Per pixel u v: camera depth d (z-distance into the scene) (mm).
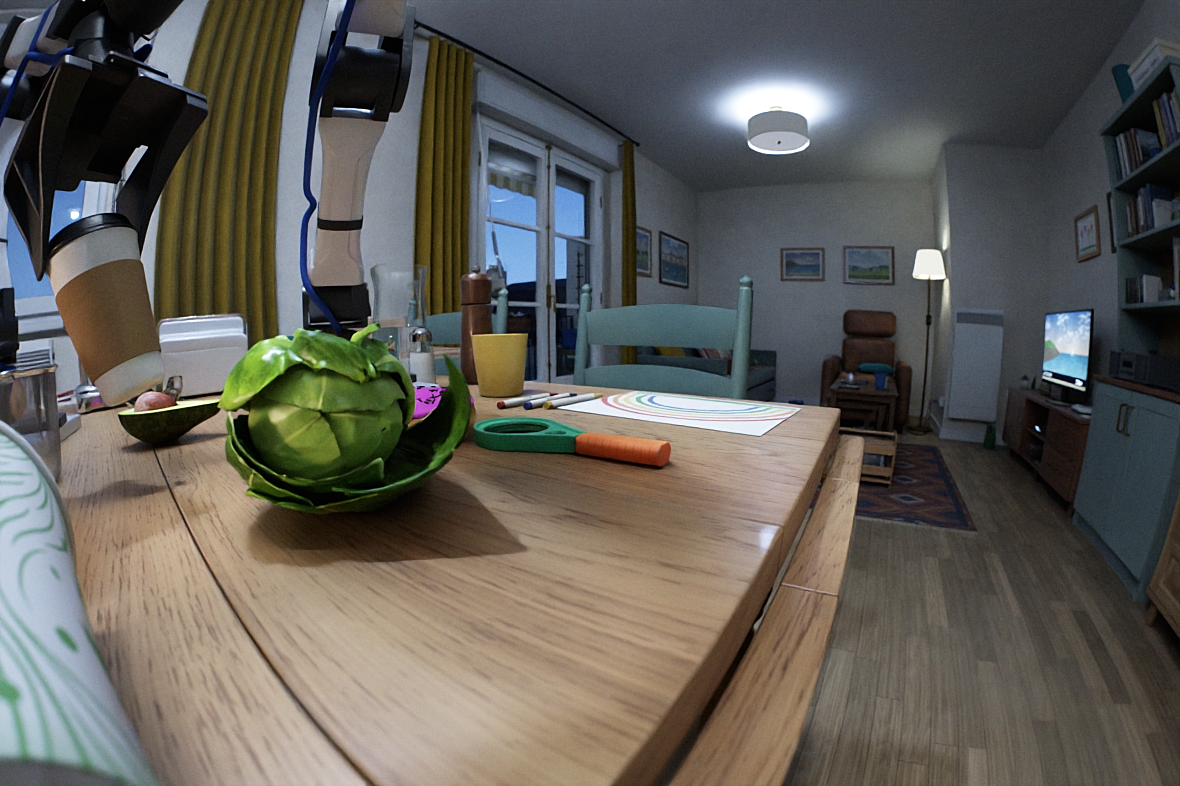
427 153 1895
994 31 1290
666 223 4510
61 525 62
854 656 998
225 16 971
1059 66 1290
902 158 3292
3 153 155
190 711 66
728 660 131
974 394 2959
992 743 597
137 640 82
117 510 160
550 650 111
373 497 165
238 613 109
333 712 80
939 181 3185
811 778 654
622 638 116
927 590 1238
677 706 93
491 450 308
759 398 4290
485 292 650
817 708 842
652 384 884
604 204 3542
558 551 167
